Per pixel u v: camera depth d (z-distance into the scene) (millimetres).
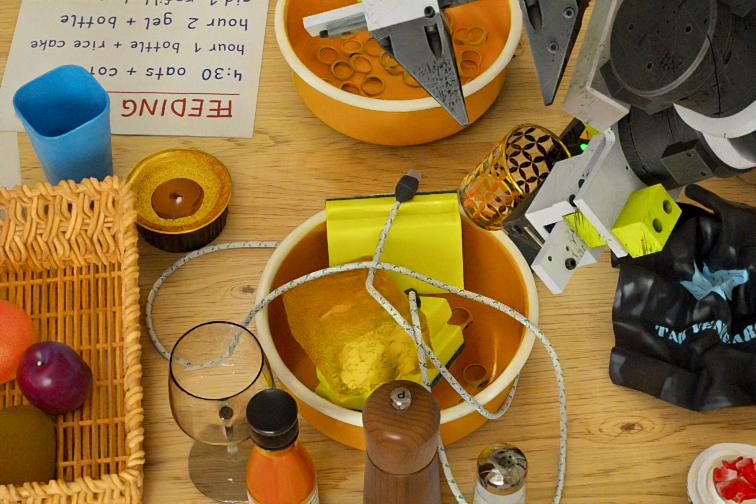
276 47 1379
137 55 1374
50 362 1126
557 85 922
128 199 1177
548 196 836
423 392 983
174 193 1253
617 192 826
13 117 1335
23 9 1408
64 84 1246
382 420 971
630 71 731
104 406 1167
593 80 767
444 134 1296
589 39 795
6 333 1149
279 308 1187
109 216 1214
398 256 1150
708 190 1213
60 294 1226
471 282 1224
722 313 1175
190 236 1234
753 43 719
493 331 1204
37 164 1307
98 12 1404
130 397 1079
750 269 1176
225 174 1251
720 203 1194
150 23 1396
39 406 1140
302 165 1302
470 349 1194
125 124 1328
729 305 1202
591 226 822
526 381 1180
